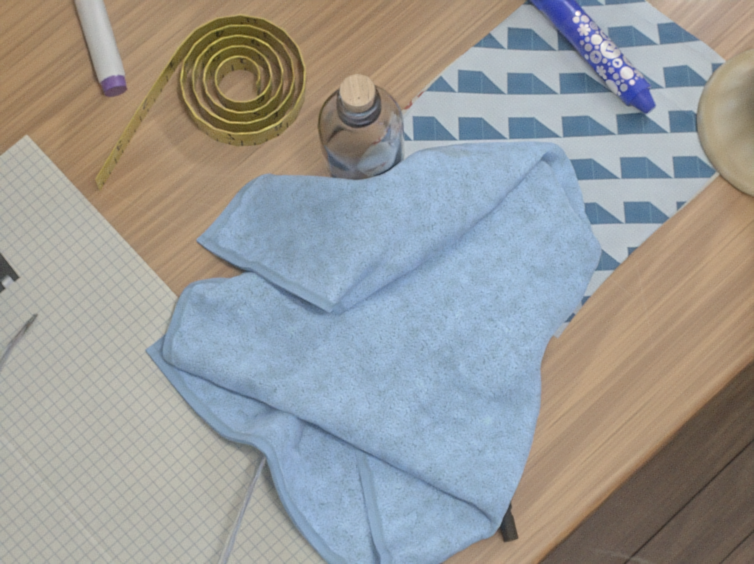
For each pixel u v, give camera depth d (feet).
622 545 5.186
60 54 2.942
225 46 2.929
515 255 2.761
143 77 2.932
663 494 5.232
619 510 5.216
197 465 2.741
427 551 2.662
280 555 2.702
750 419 5.303
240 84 2.931
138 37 2.954
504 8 2.979
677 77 2.939
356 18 2.970
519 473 2.693
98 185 2.849
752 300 2.834
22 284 2.823
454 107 2.921
